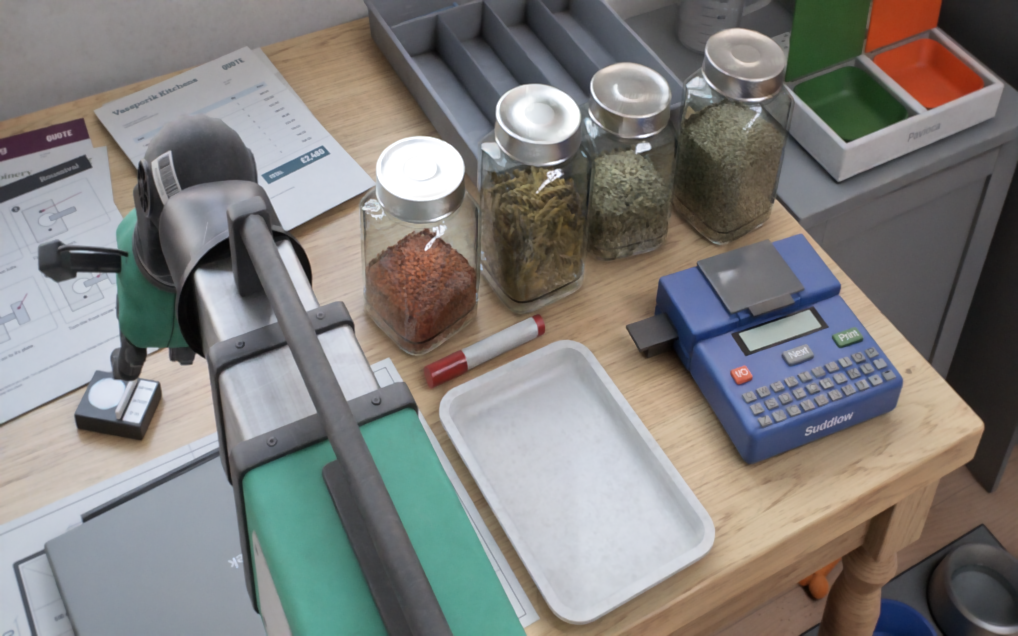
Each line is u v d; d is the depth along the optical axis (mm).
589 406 1172
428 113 1456
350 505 557
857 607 1341
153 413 1135
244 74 1490
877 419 1185
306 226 1326
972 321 2078
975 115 1736
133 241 843
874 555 1267
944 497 2132
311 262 1288
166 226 728
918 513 1256
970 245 1899
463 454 1098
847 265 1755
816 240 1664
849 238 1721
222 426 646
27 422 1124
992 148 1784
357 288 1266
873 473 1140
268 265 621
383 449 584
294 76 1510
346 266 1287
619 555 1059
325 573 536
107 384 1137
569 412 1166
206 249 685
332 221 1334
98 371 1147
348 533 548
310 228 1324
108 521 1026
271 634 590
